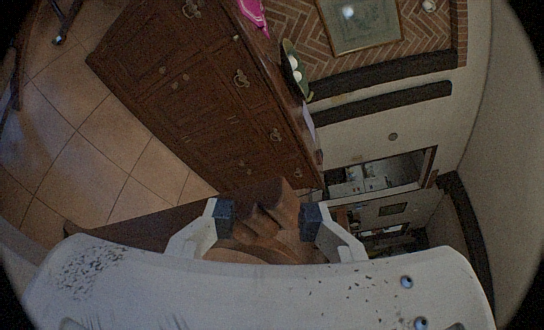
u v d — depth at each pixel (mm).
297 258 368
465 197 1780
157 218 199
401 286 54
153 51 659
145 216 214
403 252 5411
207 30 600
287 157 1127
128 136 879
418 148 1849
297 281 58
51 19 390
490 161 1233
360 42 1117
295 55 950
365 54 1188
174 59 691
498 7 458
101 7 672
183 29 592
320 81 1375
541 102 405
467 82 1124
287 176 1273
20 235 126
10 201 278
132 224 218
